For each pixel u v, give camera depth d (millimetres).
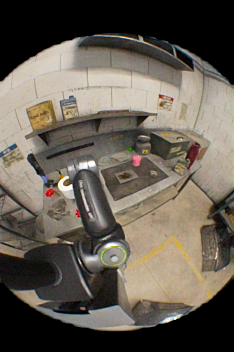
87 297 92
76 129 744
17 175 705
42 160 744
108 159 980
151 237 1227
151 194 696
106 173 850
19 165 662
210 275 540
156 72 516
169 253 1027
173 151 923
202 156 1371
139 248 1129
